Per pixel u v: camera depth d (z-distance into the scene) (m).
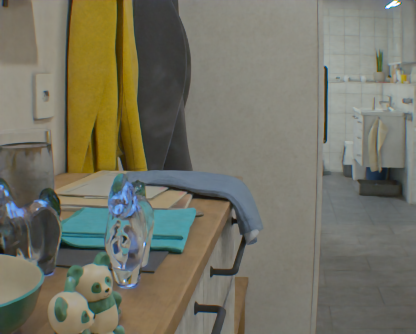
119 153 1.341
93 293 0.403
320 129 2.020
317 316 2.852
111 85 1.275
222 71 2.030
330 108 7.308
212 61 2.029
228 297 1.102
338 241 4.218
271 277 2.121
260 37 1.995
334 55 7.372
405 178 5.702
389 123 5.720
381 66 7.177
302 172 2.048
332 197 5.823
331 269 3.585
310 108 2.011
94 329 0.408
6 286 0.472
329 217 4.971
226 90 2.039
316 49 1.977
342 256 3.850
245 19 1.992
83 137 1.243
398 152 5.752
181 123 1.891
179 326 0.597
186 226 0.742
